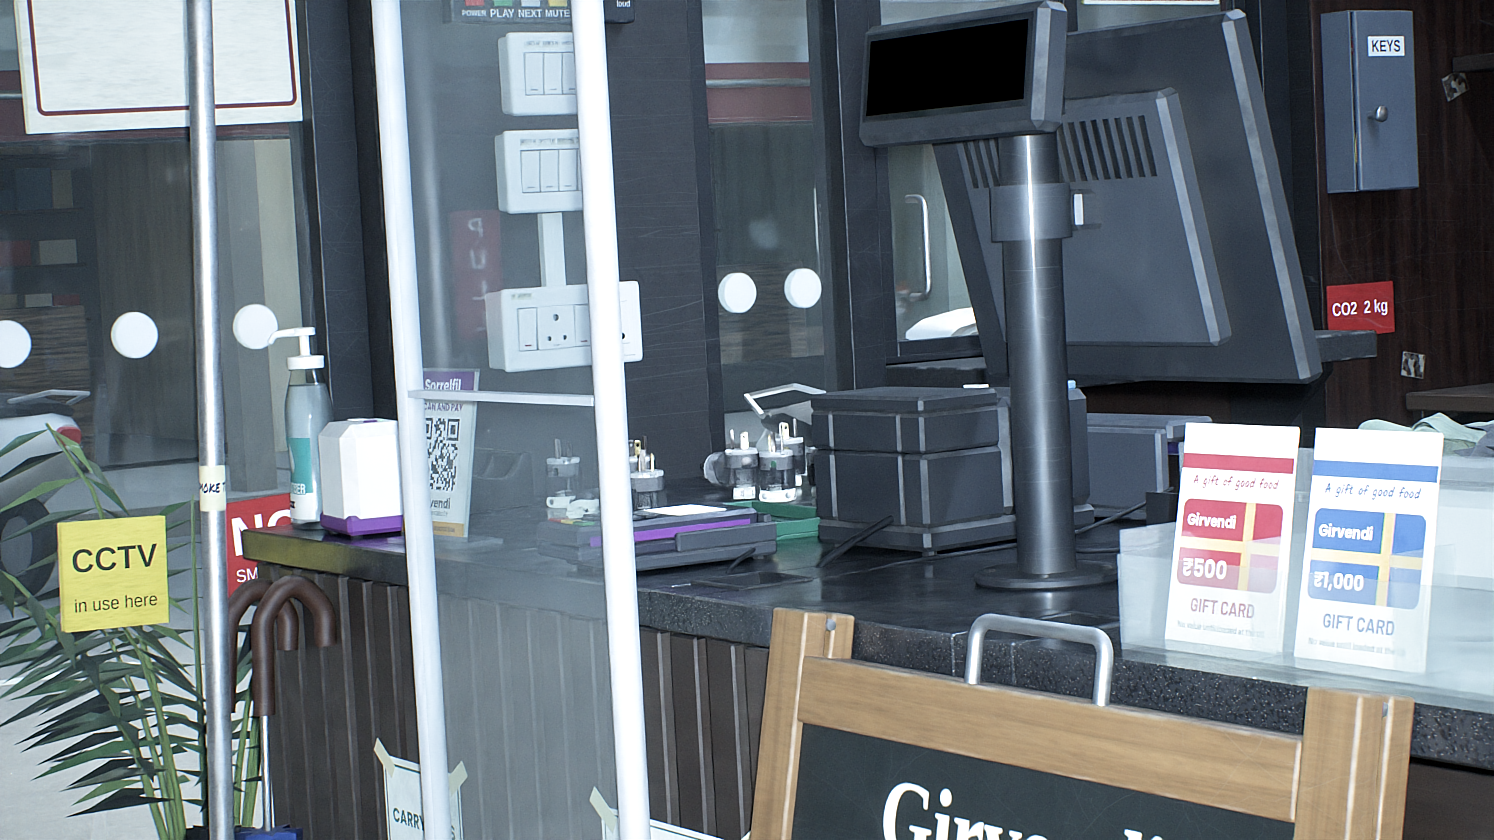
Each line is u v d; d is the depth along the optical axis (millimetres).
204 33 2304
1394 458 1537
